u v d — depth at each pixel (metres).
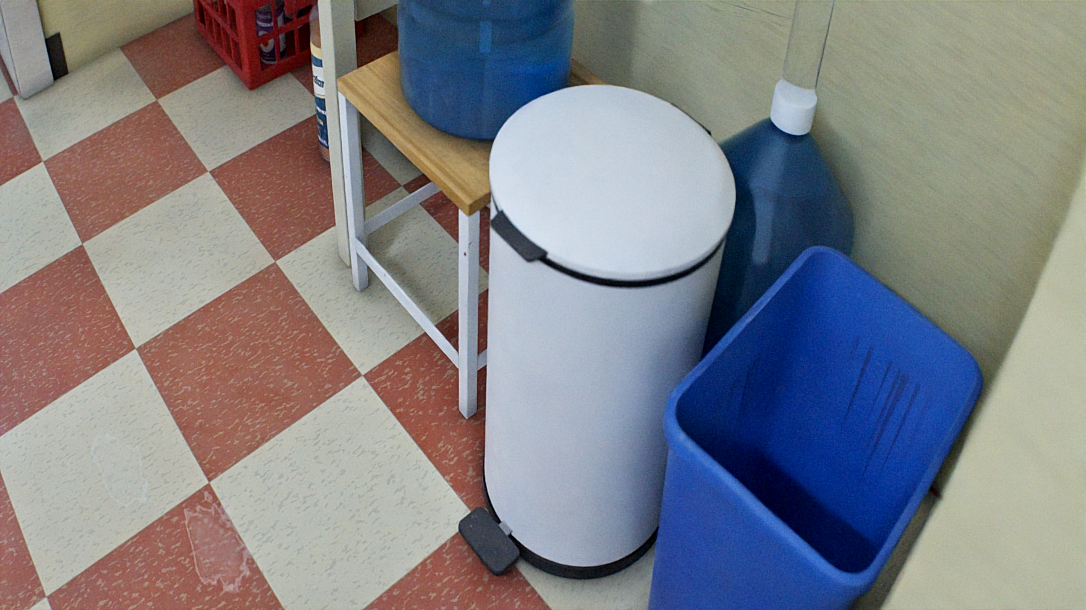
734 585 0.931
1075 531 0.374
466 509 1.331
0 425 1.357
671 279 0.956
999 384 0.388
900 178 1.246
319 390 1.459
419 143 1.277
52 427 1.366
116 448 1.352
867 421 1.126
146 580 1.209
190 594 1.203
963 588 0.445
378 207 1.758
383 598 1.227
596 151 1.011
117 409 1.402
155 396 1.426
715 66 1.460
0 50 2.068
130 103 1.959
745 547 0.888
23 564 1.199
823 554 1.265
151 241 1.665
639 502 1.192
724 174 1.032
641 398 1.058
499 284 1.064
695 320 1.036
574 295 0.969
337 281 1.622
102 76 2.031
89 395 1.415
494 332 1.123
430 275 1.644
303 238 1.691
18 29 1.872
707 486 0.896
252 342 1.516
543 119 1.061
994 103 1.079
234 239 1.680
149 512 1.283
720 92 1.472
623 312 0.971
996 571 0.423
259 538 1.273
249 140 1.881
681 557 0.990
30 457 1.323
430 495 1.343
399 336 1.545
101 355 1.473
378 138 1.902
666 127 1.057
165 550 1.244
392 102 1.340
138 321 1.530
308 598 1.218
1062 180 1.031
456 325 1.569
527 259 0.944
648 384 1.048
